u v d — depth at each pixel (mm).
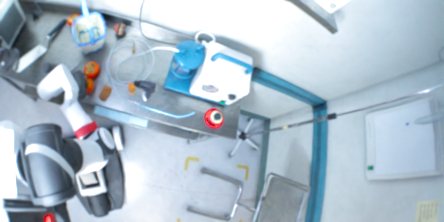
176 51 652
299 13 658
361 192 936
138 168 1454
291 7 638
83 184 1007
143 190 1431
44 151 211
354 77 1003
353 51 787
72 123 449
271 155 1903
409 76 774
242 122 2017
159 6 707
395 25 527
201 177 1695
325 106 1388
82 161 334
